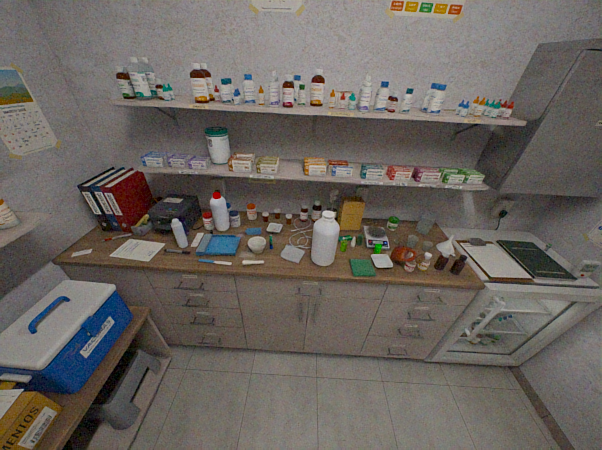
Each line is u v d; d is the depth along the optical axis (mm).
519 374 1561
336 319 1328
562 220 1361
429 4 923
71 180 1191
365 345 1489
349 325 1359
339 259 1199
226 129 1133
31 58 991
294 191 1446
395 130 1209
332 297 1209
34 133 1016
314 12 951
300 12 952
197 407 1383
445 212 1492
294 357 1641
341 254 1231
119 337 1097
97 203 1199
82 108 1207
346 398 1452
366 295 1188
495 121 940
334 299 1218
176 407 1379
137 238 1269
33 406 766
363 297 1199
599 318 1170
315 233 1058
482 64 1030
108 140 1302
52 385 855
